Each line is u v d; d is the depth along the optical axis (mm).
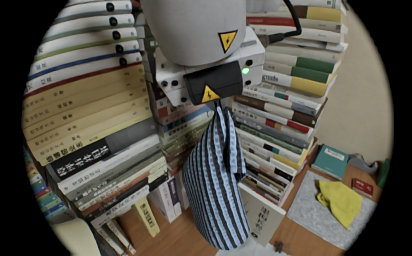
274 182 454
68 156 246
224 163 256
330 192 594
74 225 144
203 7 85
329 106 791
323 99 298
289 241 484
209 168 264
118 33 236
